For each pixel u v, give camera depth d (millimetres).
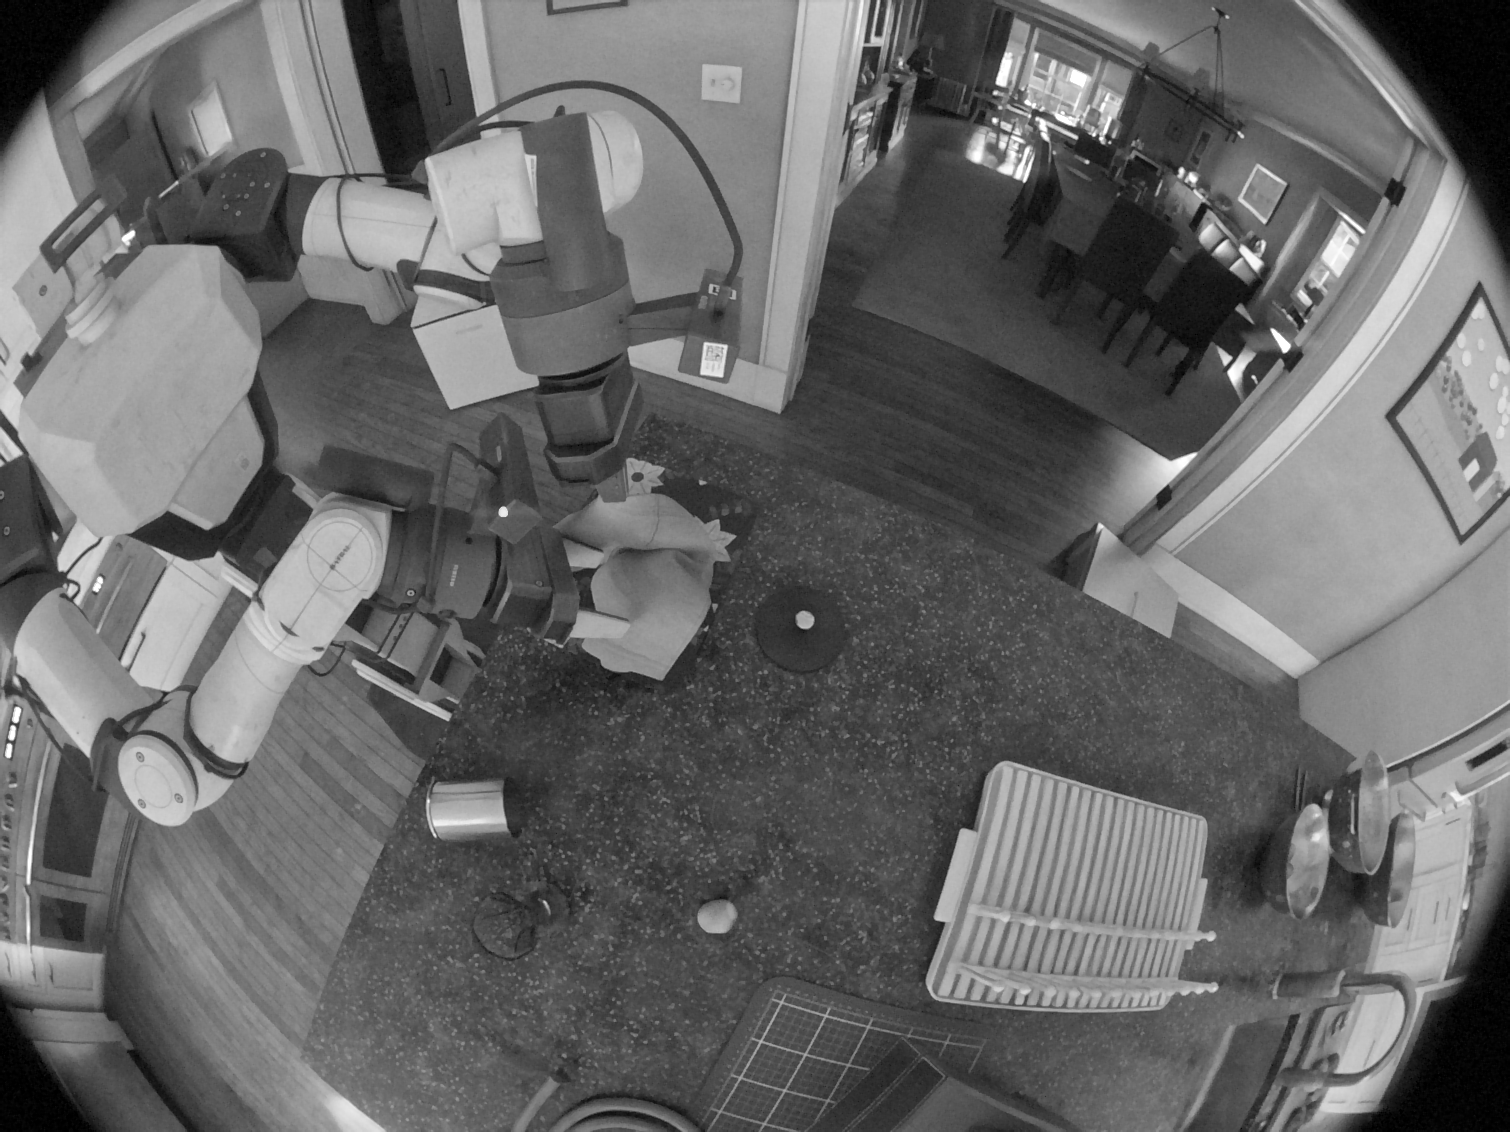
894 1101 283
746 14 758
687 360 266
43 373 122
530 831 468
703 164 210
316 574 274
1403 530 674
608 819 480
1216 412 2381
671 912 440
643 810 487
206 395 282
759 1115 330
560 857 458
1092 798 485
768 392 1898
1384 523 743
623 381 355
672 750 517
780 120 1015
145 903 818
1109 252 1964
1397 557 746
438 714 1084
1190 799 483
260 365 2176
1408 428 489
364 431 1890
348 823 1192
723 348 259
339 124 1240
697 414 1951
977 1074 341
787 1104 337
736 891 453
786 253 1373
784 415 1970
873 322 2314
